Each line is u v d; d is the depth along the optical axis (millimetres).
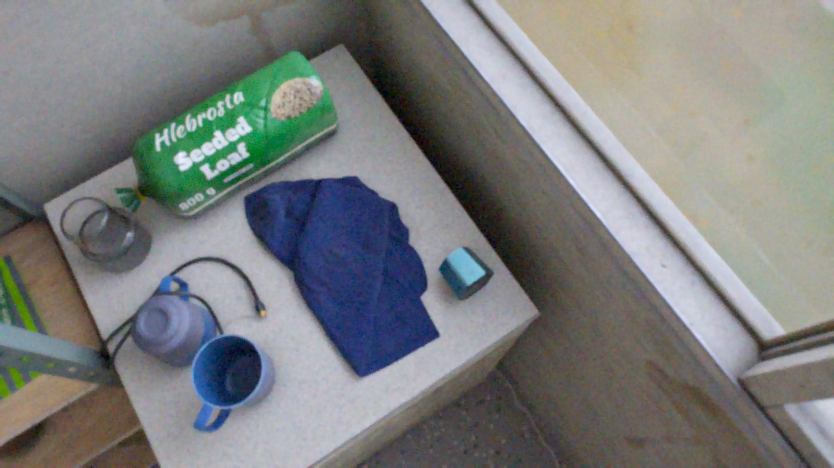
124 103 880
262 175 897
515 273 1067
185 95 938
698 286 655
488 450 1563
